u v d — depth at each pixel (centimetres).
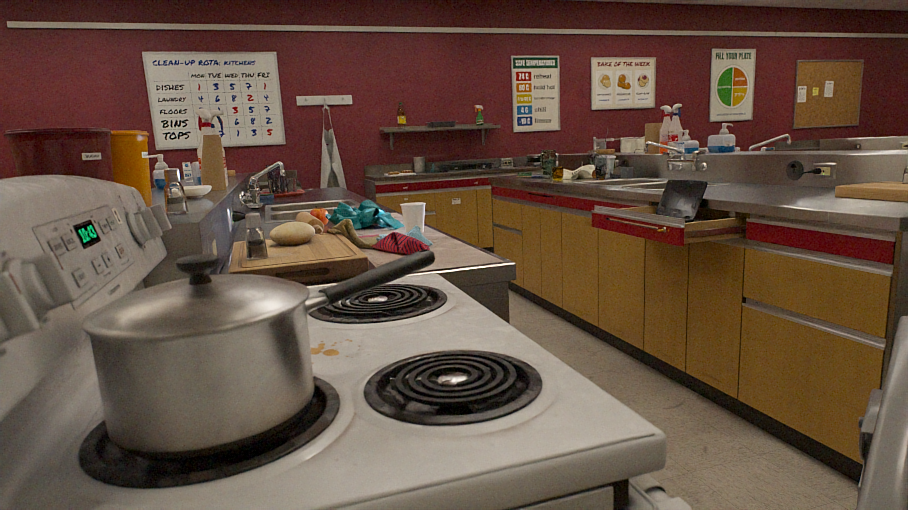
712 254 239.1
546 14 650.7
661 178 358.4
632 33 685.1
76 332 55.4
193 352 47.3
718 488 193.7
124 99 537.3
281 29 566.3
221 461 56.6
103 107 533.2
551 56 659.1
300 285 60.6
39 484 48.3
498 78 645.9
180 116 553.0
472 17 625.3
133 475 47.8
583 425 53.8
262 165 584.4
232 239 182.1
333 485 46.2
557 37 659.4
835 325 190.7
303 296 56.1
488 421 54.9
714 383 246.0
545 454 48.8
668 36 703.7
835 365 190.4
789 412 210.2
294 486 46.3
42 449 53.6
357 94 601.5
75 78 522.6
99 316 50.4
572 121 683.0
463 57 629.6
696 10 709.7
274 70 571.9
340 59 590.5
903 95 839.9
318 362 73.4
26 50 507.9
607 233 313.2
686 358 261.7
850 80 802.3
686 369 262.5
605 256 317.6
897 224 164.5
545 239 386.4
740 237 227.7
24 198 55.6
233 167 576.3
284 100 580.5
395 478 46.7
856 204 195.6
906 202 194.4
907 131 854.5
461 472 47.1
